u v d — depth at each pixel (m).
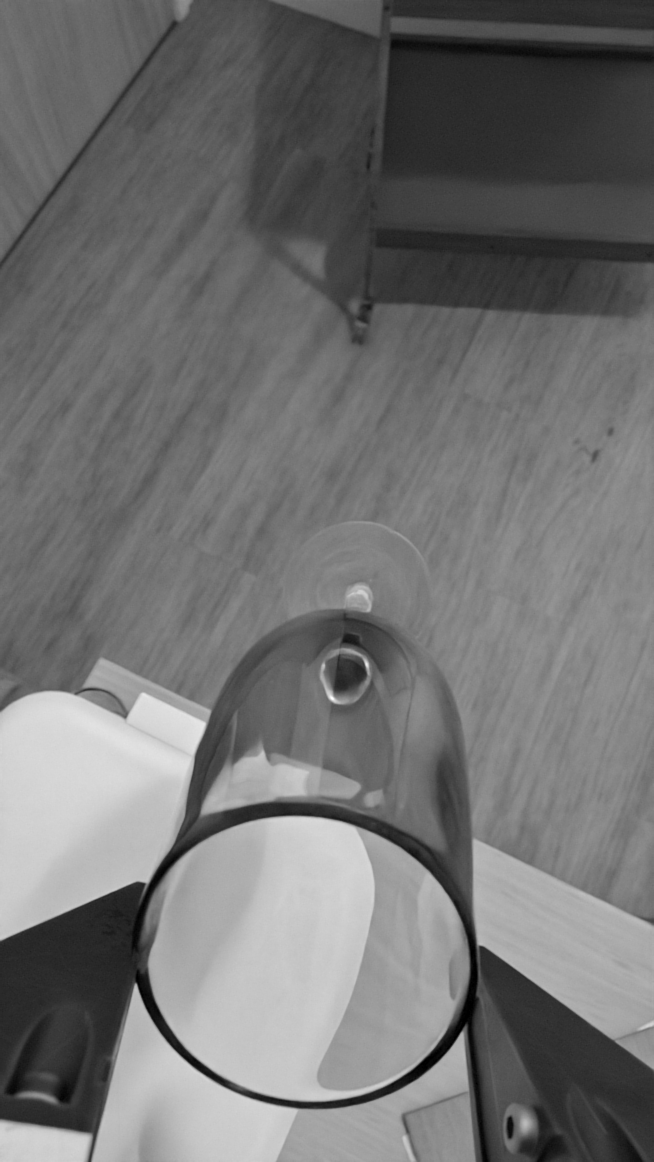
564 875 1.349
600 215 1.436
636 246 1.405
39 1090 0.098
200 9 1.941
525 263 1.718
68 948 0.129
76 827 0.307
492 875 0.497
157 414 1.611
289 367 1.643
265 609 1.489
